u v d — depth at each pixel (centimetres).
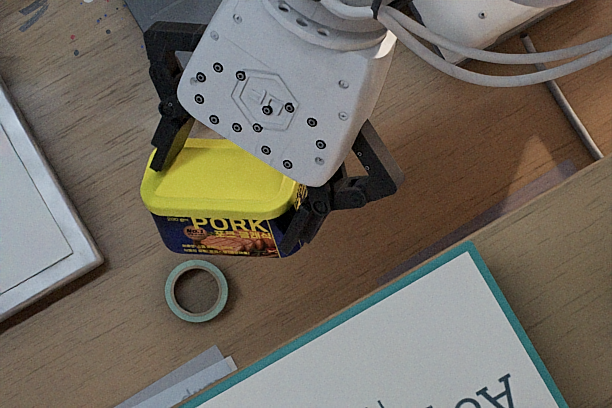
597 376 71.3
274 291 127.4
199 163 107.2
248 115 99.0
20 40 128.8
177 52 124.8
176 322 127.3
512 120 128.4
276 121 98.5
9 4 129.0
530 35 128.8
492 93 128.5
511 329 67.1
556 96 127.9
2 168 125.2
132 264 127.6
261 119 98.9
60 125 128.3
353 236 127.7
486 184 128.0
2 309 124.7
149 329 127.2
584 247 71.6
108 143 128.2
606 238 71.7
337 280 127.5
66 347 127.1
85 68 128.6
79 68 128.6
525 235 71.7
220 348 127.1
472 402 66.9
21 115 126.4
